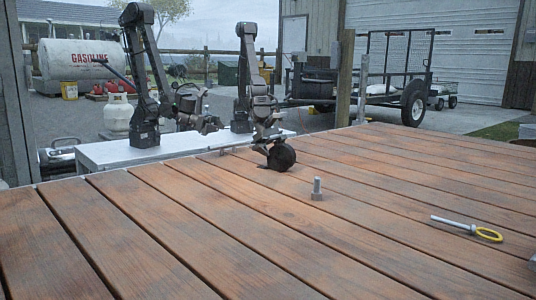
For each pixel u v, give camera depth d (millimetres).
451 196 1087
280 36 11832
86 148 1514
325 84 4510
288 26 11525
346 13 10096
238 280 657
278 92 9533
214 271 682
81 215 902
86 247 756
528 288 654
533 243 819
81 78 7904
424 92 5157
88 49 7842
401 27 8984
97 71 8002
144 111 1482
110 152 1462
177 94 1357
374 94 4935
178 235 814
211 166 1321
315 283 655
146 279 654
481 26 7694
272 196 1054
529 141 3557
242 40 1657
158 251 747
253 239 806
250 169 1295
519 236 850
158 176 1202
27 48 8016
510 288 659
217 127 1341
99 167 1311
